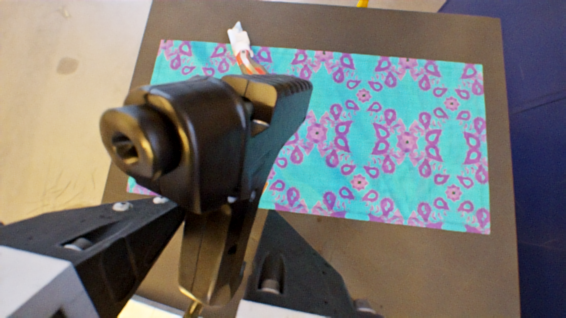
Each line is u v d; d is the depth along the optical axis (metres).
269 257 0.067
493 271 0.261
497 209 0.274
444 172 0.283
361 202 0.280
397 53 0.317
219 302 0.101
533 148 0.452
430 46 0.317
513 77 0.512
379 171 0.286
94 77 1.355
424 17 0.326
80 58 1.383
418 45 0.318
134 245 0.066
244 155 0.064
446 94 0.302
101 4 1.452
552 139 0.419
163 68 0.324
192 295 0.094
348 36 0.324
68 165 1.259
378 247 0.271
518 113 0.492
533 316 0.417
